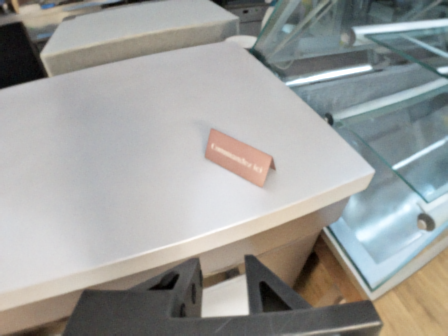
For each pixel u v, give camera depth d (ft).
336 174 1.404
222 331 0.195
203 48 2.808
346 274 1.970
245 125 1.746
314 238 2.252
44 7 5.128
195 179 1.403
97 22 4.172
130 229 1.172
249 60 2.536
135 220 1.210
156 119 1.821
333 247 2.084
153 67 2.479
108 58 3.569
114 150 1.587
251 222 1.229
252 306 0.296
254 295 0.311
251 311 0.289
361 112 1.883
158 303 0.222
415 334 3.317
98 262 1.043
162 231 1.167
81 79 2.372
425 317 3.476
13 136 1.726
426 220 1.222
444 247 1.960
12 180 1.398
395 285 1.796
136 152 1.570
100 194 1.327
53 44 3.434
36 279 0.971
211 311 1.559
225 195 1.320
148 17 4.162
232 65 2.452
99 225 1.184
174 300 0.227
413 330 3.360
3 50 5.330
